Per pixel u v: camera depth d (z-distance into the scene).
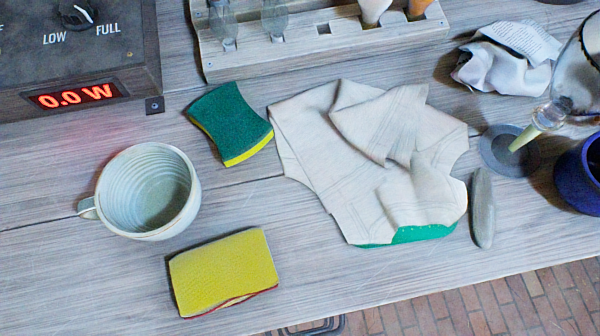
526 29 0.480
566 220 0.428
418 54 0.517
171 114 0.485
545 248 0.417
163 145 0.396
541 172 0.450
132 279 0.408
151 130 0.476
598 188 0.371
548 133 0.470
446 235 0.420
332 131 0.465
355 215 0.427
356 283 0.404
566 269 1.228
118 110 0.488
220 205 0.438
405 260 0.413
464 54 0.508
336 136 0.462
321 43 0.493
